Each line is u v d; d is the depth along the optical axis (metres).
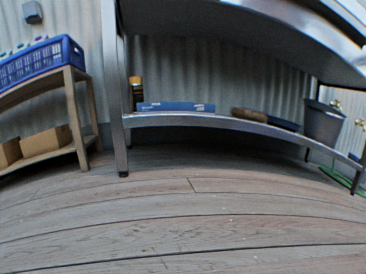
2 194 0.703
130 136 0.879
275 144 0.993
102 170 0.700
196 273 0.314
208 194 0.508
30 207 0.533
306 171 0.810
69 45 0.267
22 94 0.439
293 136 0.486
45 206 0.520
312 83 0.520
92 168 0.736
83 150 0.635
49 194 0.583
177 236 0.380
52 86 0.523
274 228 0.398
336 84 0.337
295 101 0.689
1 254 0.376
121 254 0.350
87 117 0.824
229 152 0.892
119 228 0.406
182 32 0.341
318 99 0.561
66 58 0.306
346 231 0.409
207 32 0.315
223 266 0.322
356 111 0.528
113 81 0.350
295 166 0.846
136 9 0.167
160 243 0.367
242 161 0.780
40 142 0.625
